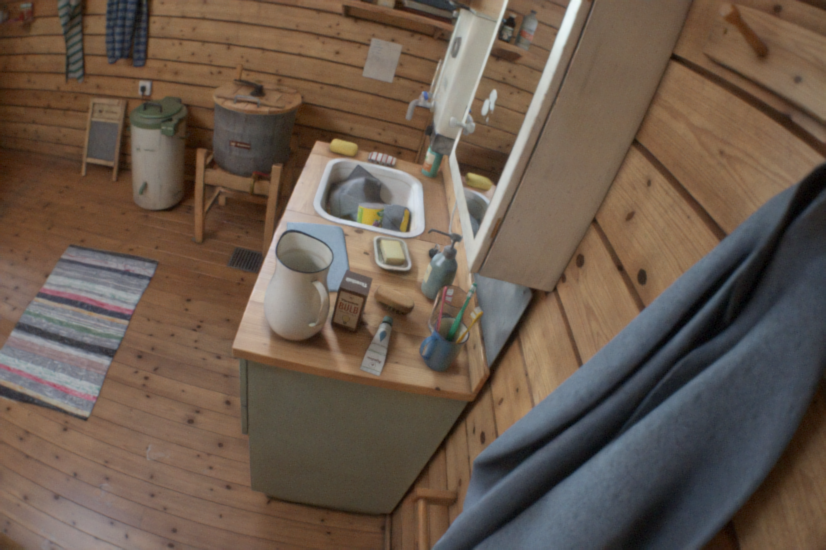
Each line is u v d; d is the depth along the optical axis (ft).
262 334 2.878
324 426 3.346
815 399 0.719
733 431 0.776
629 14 1.460
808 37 0.740
